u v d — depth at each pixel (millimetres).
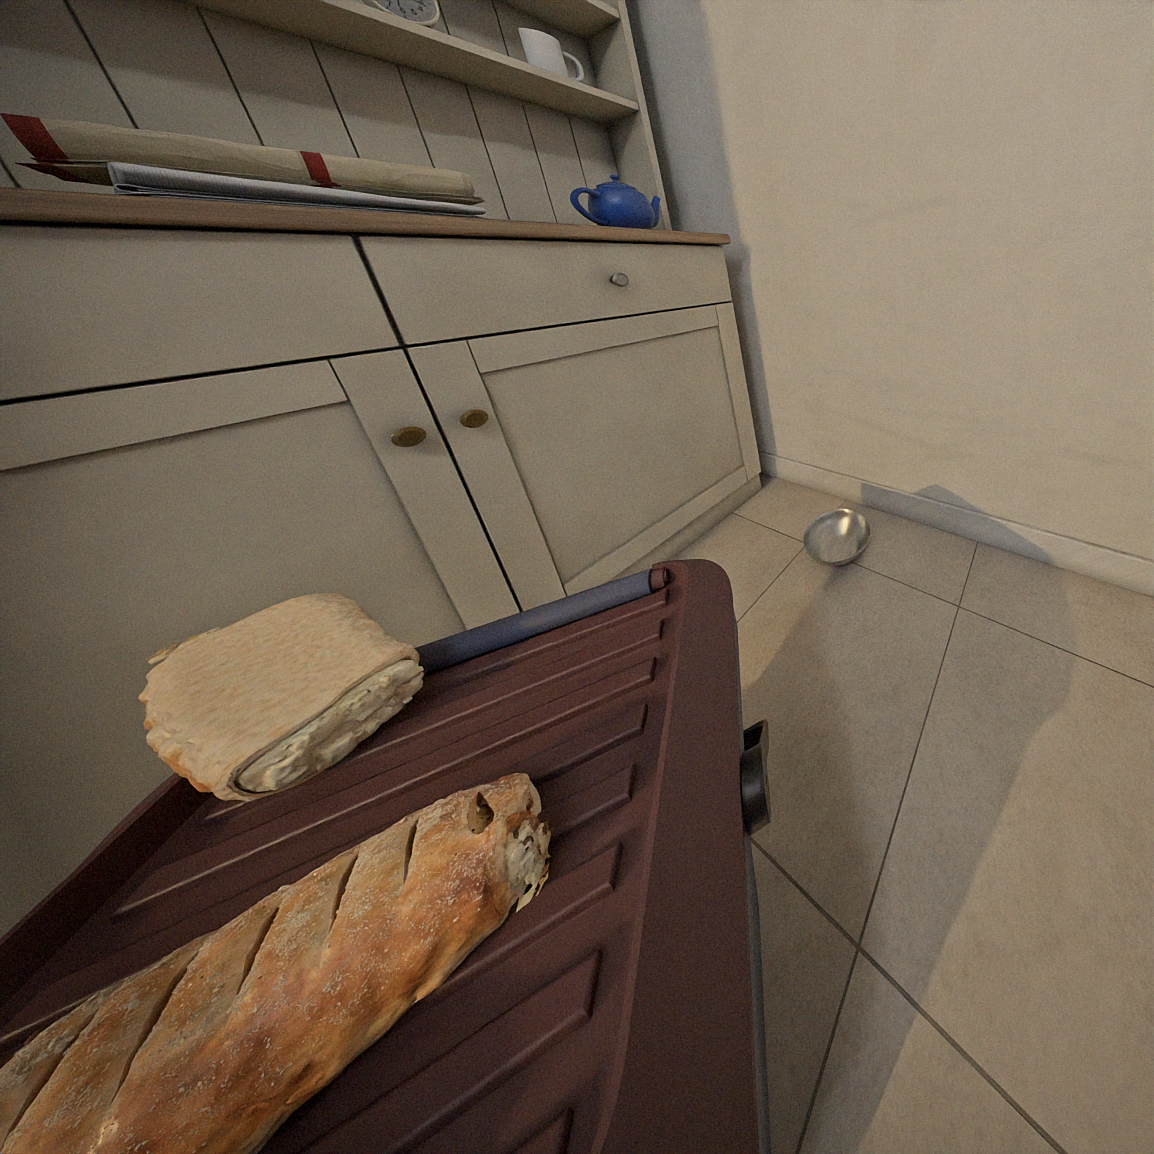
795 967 387
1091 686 625
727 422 1068
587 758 223
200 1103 116
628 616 312
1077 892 424
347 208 481
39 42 476
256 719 206
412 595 551
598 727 235
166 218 369
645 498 864
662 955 154
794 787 521
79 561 358
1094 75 602
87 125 379
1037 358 770
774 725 593
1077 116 627
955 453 932
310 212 439
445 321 555
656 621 312
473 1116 130
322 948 137
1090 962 381
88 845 371
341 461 487
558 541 714
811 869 449
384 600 528
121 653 377
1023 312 758
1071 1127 310
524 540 661
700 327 953
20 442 331
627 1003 138
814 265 981
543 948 161
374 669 234
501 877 164
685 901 173
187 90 558
